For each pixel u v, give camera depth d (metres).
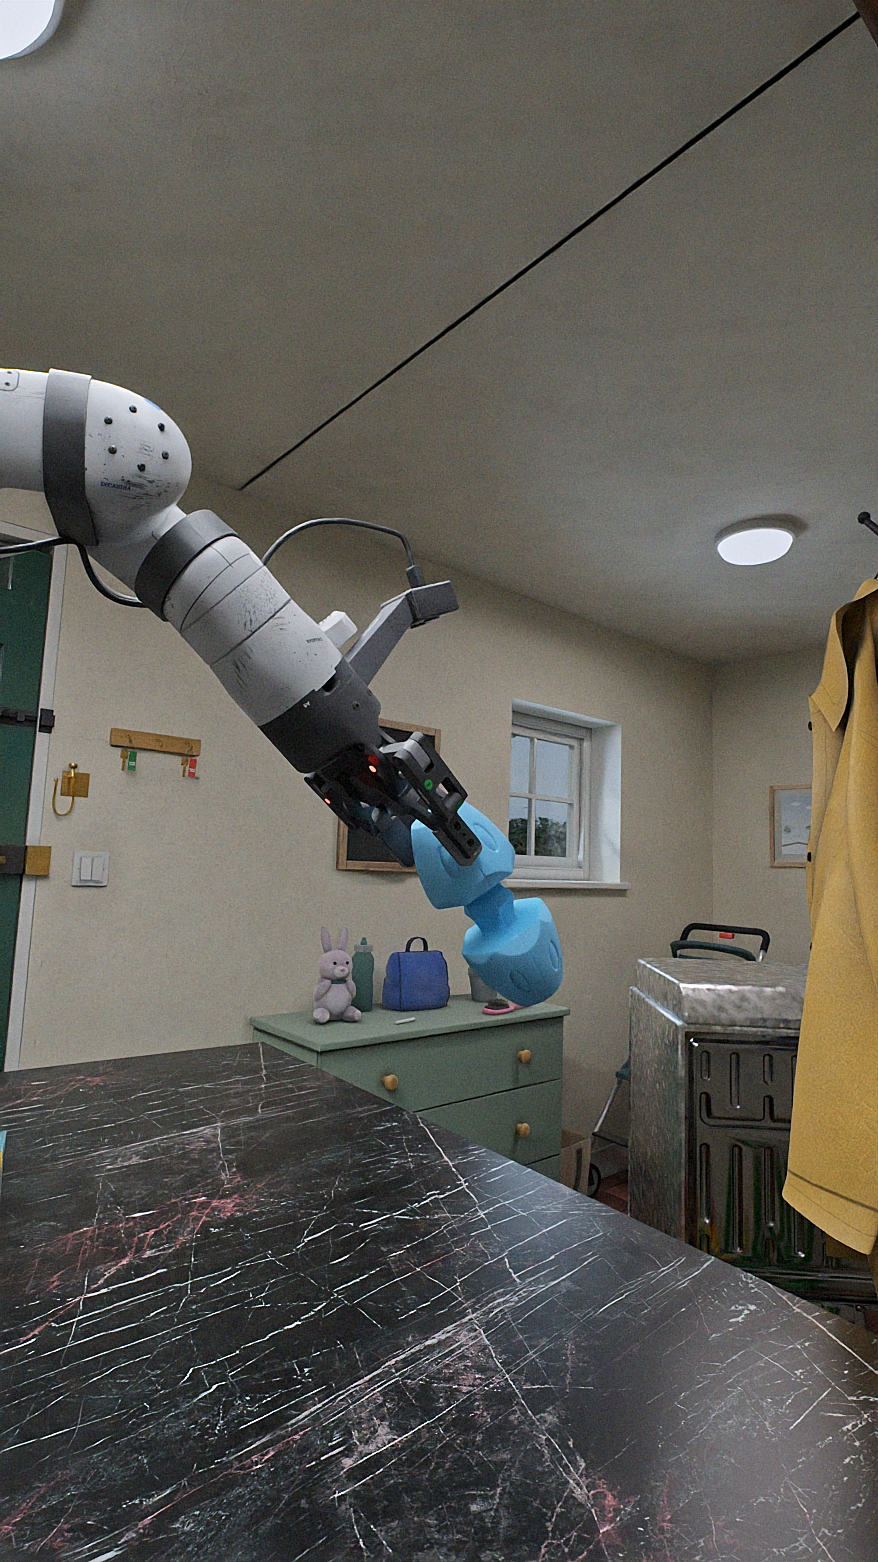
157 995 2.015
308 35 1.005
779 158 1.151
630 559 2.646
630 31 0.985
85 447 0.408
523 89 1.064
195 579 0.454
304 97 1.086
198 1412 0.543
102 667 1.975
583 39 0.997
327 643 0.501
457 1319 0.666
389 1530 0.453
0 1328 0.630
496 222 1.285
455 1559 0.436
